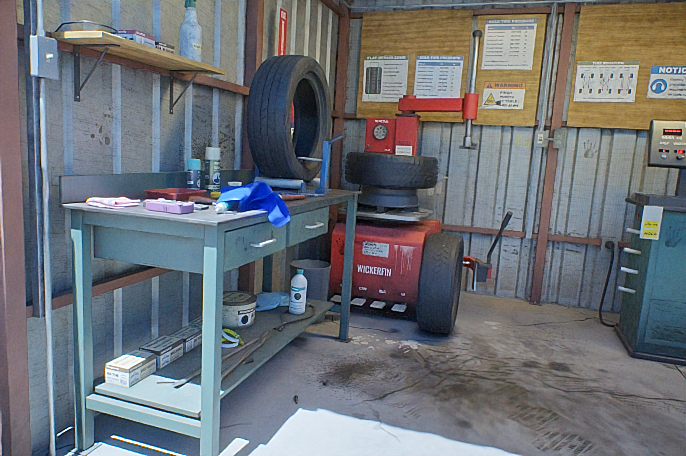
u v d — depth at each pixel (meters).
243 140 2.846
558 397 2.379
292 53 3.380
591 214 3.804
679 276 2.820
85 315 1.696
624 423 2.174
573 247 3.854
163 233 1.551
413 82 4.024
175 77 2.199
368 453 1.849
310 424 2.020
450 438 1.979
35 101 1.519
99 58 1.644
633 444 2.013
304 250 3.922
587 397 2.397
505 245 4.010
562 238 3.833
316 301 2.911
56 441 1.811
